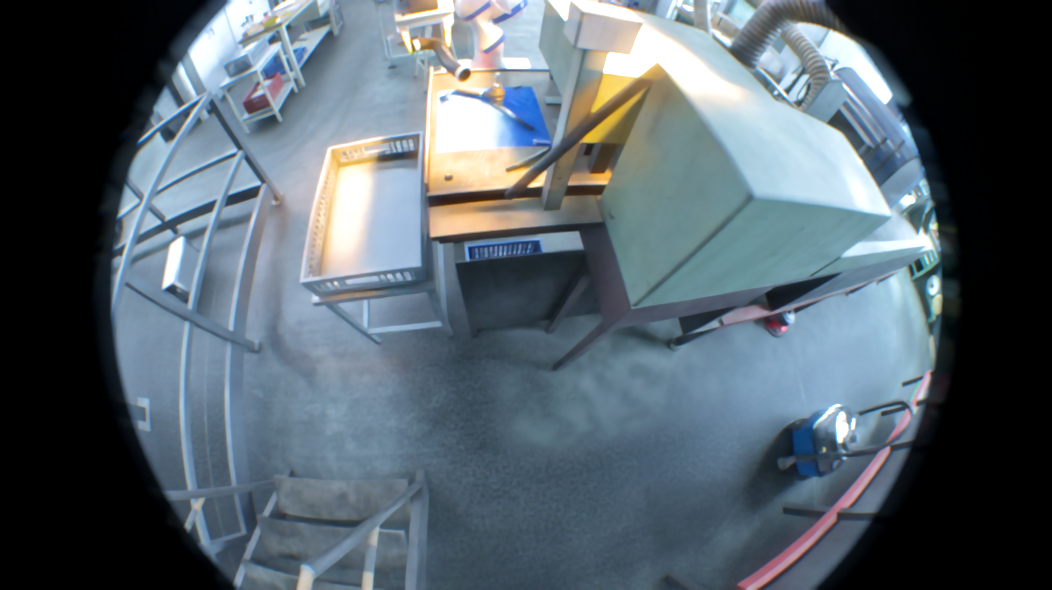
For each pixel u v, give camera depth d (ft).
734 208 1.079
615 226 2.202
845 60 4.677
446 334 5.212
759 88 1.943
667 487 4.513
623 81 1.601
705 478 4.595
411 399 4.731
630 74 1.566
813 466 4.039
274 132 6.822
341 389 4.625
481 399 4.865
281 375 4.529
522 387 5.008
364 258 3.215
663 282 1.719
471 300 3.621
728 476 4.615
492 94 2.553
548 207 2.320
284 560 3.127
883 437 4.958
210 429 3.789
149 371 3.746
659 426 4.939
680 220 1.456
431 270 3.286
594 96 1.430
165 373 3.891
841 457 3.259
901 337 6.639
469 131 2.494
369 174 3.673
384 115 7.225
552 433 4.763
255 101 6.236
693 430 4.946
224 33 5.818
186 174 3.909
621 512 4.307
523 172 2.360
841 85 1.621
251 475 3.681
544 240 6.117
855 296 6.850
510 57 8.930
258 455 3.873
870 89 2.102
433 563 3.689
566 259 3.047
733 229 1.207
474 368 5.046
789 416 5.154
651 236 1.752
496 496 4.280
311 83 7.870
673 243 1.546
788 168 1.102
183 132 2.416
